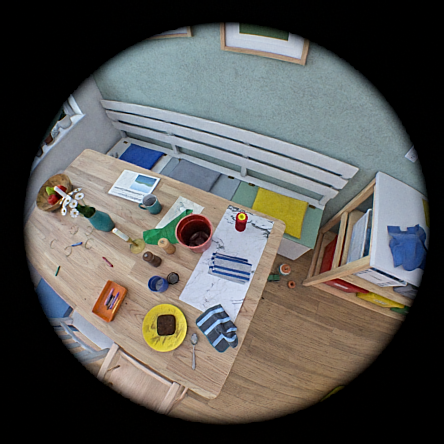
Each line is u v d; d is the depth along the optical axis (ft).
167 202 3.341
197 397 3.773
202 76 2.973
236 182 4.702
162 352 2.287
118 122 4.936
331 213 4.653
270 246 2.940
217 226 3.111
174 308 2.495
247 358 4.181
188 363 2.230
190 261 2.850
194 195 3.401
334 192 3.752
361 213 3.997
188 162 4.857
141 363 2.344
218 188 4.625
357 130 2.622
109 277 2.741
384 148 2.612
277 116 3.087
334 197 4.127
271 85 2.655
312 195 4.419
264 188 4.516
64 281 2.695
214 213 3.225
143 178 3.577
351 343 4.207
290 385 3.854
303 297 4.797
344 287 4.140
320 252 4.978
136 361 2.328
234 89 2.972
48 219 3.232
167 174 4.857
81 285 2.676
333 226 5.082
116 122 4.943
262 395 3.776
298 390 3.782
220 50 2.452
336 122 2.690
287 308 4.686
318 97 2.495
